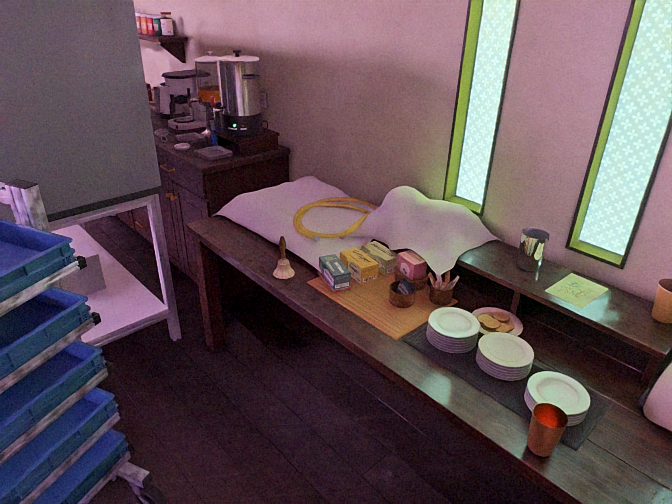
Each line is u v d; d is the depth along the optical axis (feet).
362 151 7.631
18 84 5.472
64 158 6.095
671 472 3.692
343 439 6.750
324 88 7.835
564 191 5.425
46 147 5.907
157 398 7.337
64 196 6.259
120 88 6.258
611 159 5.181
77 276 8.123
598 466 3.736
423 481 6.190
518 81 5.429
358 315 5.408
